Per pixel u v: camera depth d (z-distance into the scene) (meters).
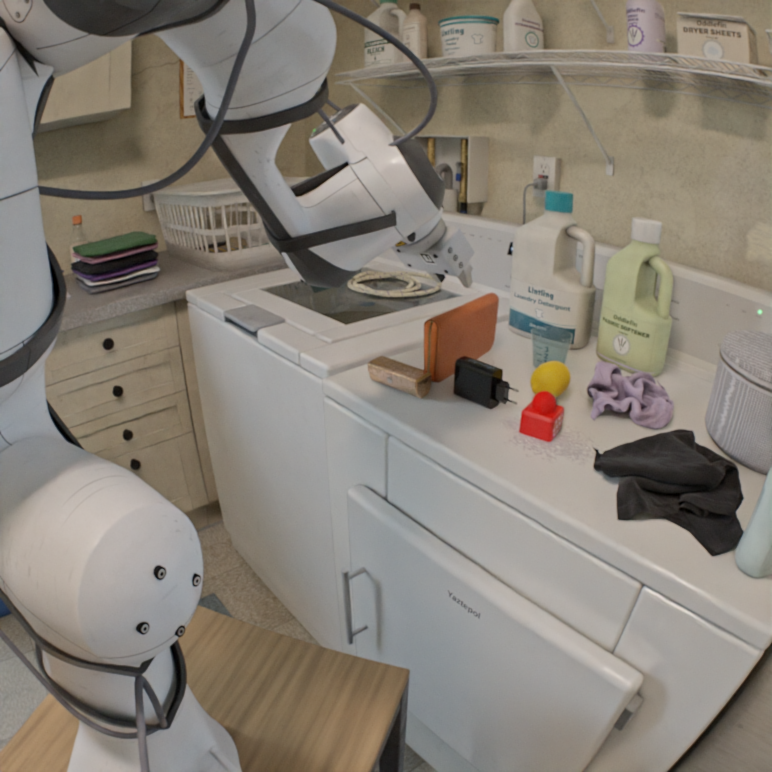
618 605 0.524
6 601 0.237
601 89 1.120
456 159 1.565
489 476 0.636
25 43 0.177
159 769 0.342
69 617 0.208
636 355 0.870
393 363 0.829
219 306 1.238
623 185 1.182
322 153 0.555
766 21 0.701
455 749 0.832
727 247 1.018
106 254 1.417
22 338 0.214
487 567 0.684
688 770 0.743
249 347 1.138
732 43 0.684
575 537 0.552
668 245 1.141
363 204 0.501
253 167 0.408
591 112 1.170
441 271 0.693
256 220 1.941
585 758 0.568
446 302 1.232
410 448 0.748
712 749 0.692
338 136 0.512
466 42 1.119
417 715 0.902
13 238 0.197
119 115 1.611
